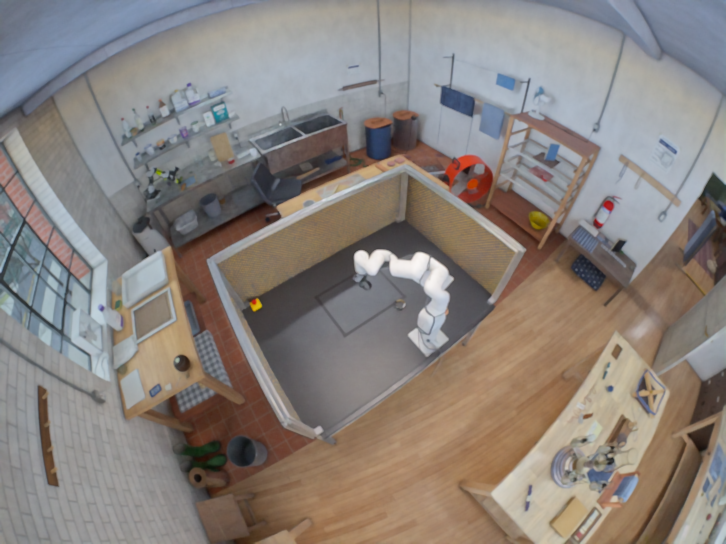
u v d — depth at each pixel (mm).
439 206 2013
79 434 907
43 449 572
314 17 2788
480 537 1538
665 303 2632
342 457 2057
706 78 758
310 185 4274
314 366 1737
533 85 2664
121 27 936
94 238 2123
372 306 1987
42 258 1349
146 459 1379
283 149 3431
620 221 2560
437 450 2050
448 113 4119
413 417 2240
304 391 1638
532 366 2417
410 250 2285
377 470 1981
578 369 2087
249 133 3542
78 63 1109
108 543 560
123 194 2883
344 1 2782
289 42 2901
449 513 1709
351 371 1710
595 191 2709
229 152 3220
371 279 2128
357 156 4750
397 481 1915
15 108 798
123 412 1459
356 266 1588
